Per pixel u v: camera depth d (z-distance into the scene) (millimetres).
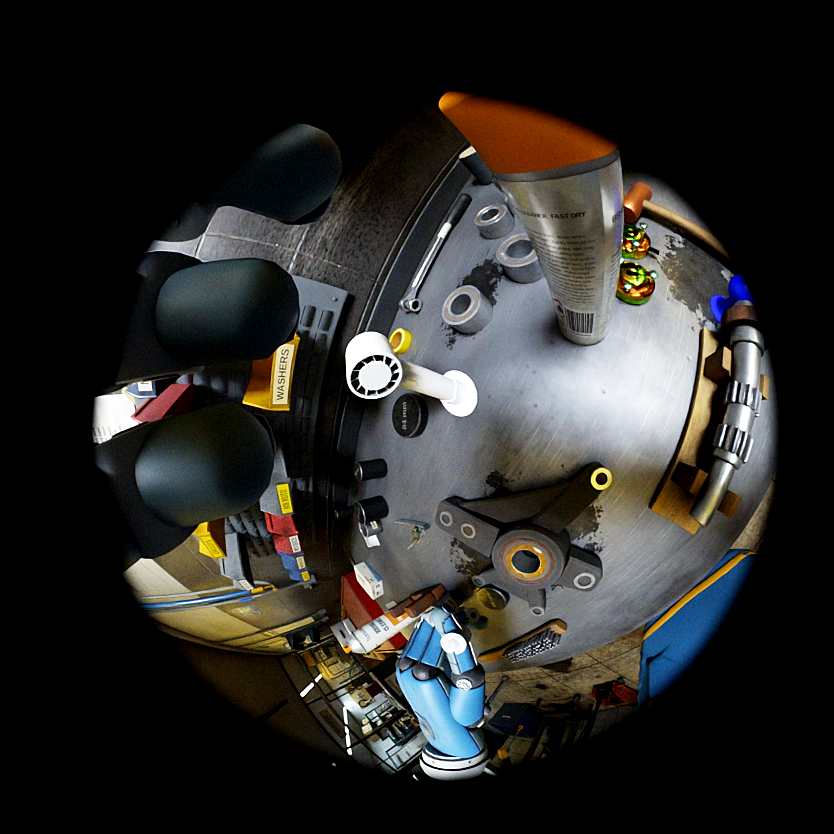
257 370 248
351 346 175
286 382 196
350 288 303
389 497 430
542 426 209
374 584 489
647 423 122
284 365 183
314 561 698
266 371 263
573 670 542
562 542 163
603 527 153
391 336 374
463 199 210
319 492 543
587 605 145
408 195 208
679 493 85
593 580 126
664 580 78
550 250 64
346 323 348
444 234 263
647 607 82
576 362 174
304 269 216
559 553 153
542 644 152
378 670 1788
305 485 470
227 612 339
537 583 165
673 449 99
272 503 291
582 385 172
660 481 109
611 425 152
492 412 254
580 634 137
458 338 284
